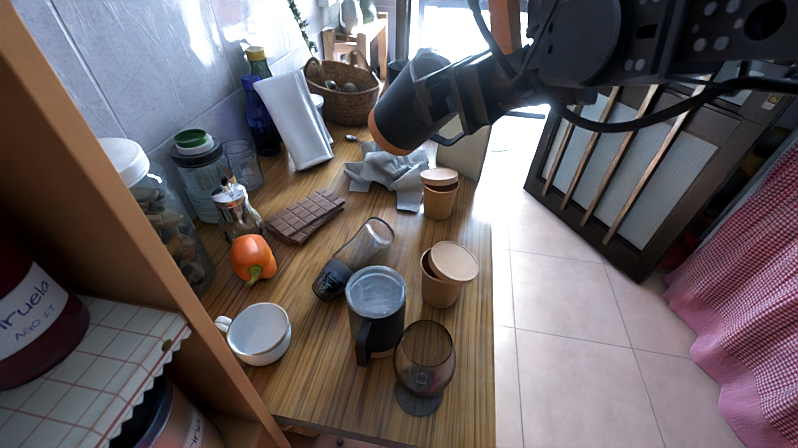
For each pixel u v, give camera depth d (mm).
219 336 314
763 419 1088
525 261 1709
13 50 142
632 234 1590
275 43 1002
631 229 1588
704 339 1386
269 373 512
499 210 1998
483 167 942
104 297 270
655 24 203
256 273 602
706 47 178
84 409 210
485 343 557
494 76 337
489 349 549
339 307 600
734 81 195
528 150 2515
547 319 1467
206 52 740
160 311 262
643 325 1457
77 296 270
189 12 680
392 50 1779
